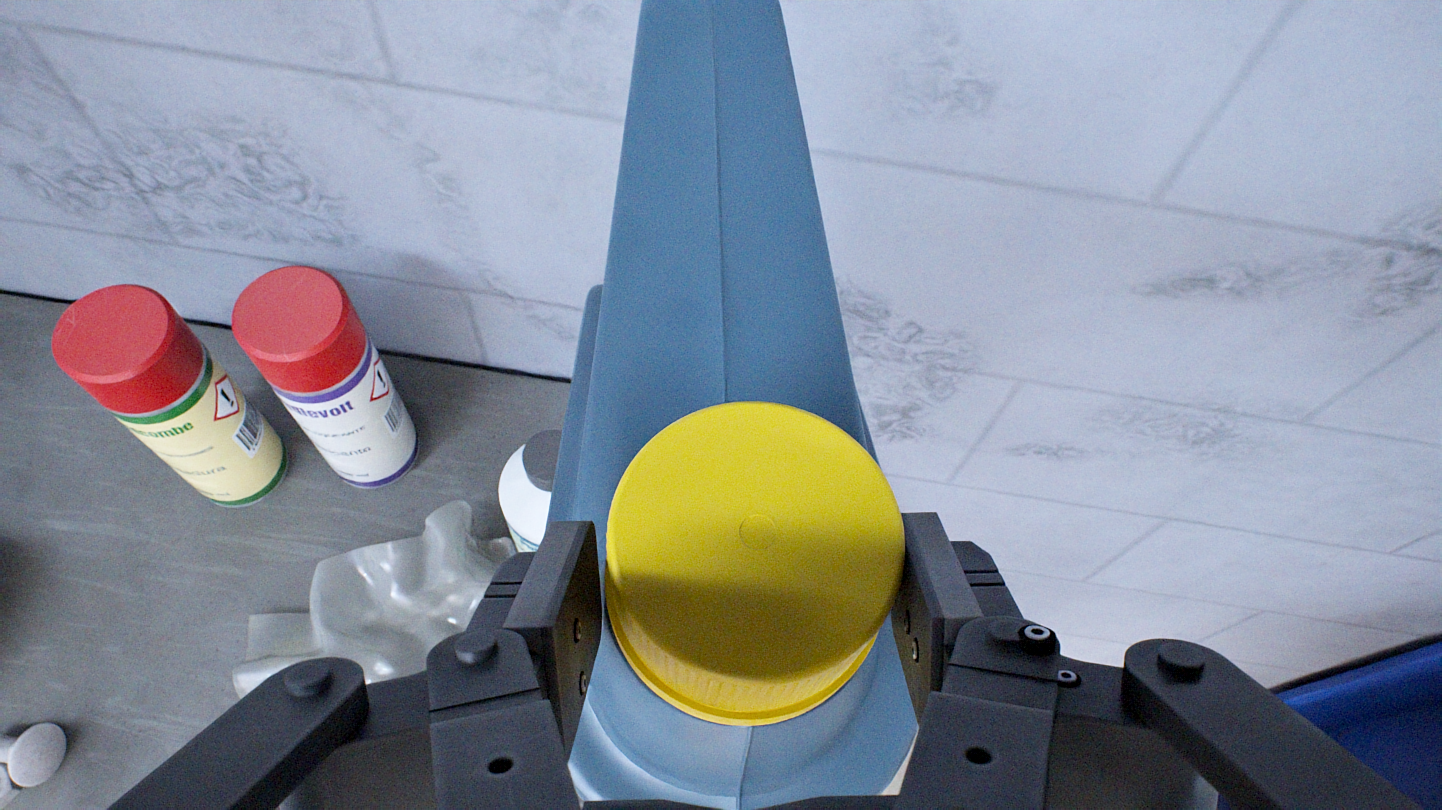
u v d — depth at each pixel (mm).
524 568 155
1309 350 627
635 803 98
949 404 756
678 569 144
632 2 455
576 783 190
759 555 146
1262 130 471
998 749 94
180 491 731
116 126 591
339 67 520
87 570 702
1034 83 465
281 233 671
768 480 151
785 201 224
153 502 726
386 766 117
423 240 655
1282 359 640
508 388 787
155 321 565
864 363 719
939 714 99
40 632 682
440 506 741
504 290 697
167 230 688
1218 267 566
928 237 579
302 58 517
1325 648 1159
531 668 119
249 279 733
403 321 758
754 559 146
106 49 532
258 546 718
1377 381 648
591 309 261
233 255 705
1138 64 447
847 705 178
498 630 127
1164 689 110
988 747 94
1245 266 562
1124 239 556
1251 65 439
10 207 689
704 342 215
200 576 706
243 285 742
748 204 223
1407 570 920
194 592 701
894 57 463
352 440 665
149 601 696
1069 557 1010
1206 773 103
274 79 535
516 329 745
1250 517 863
